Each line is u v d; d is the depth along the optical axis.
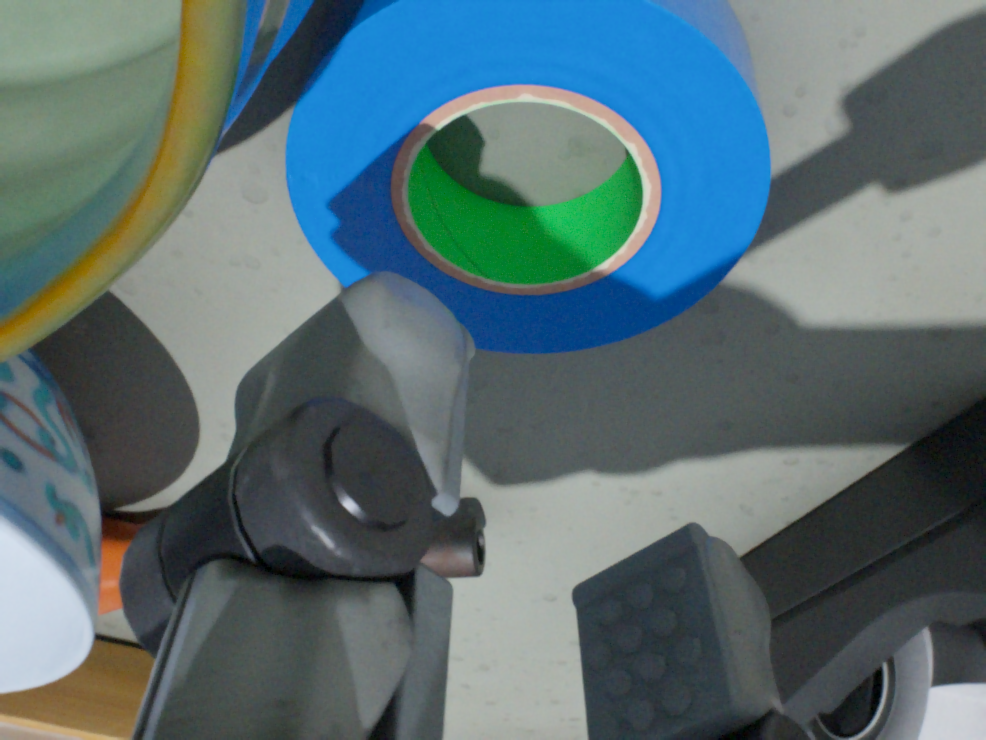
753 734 0.086
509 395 0.209
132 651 0.326
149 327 0.198
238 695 0.050
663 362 0.198
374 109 0.129
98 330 0.199
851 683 0.222
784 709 0.227
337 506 0.057
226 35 0.056
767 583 0.243
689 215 0.141
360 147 0.135
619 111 0.128
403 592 0.060
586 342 0.165
